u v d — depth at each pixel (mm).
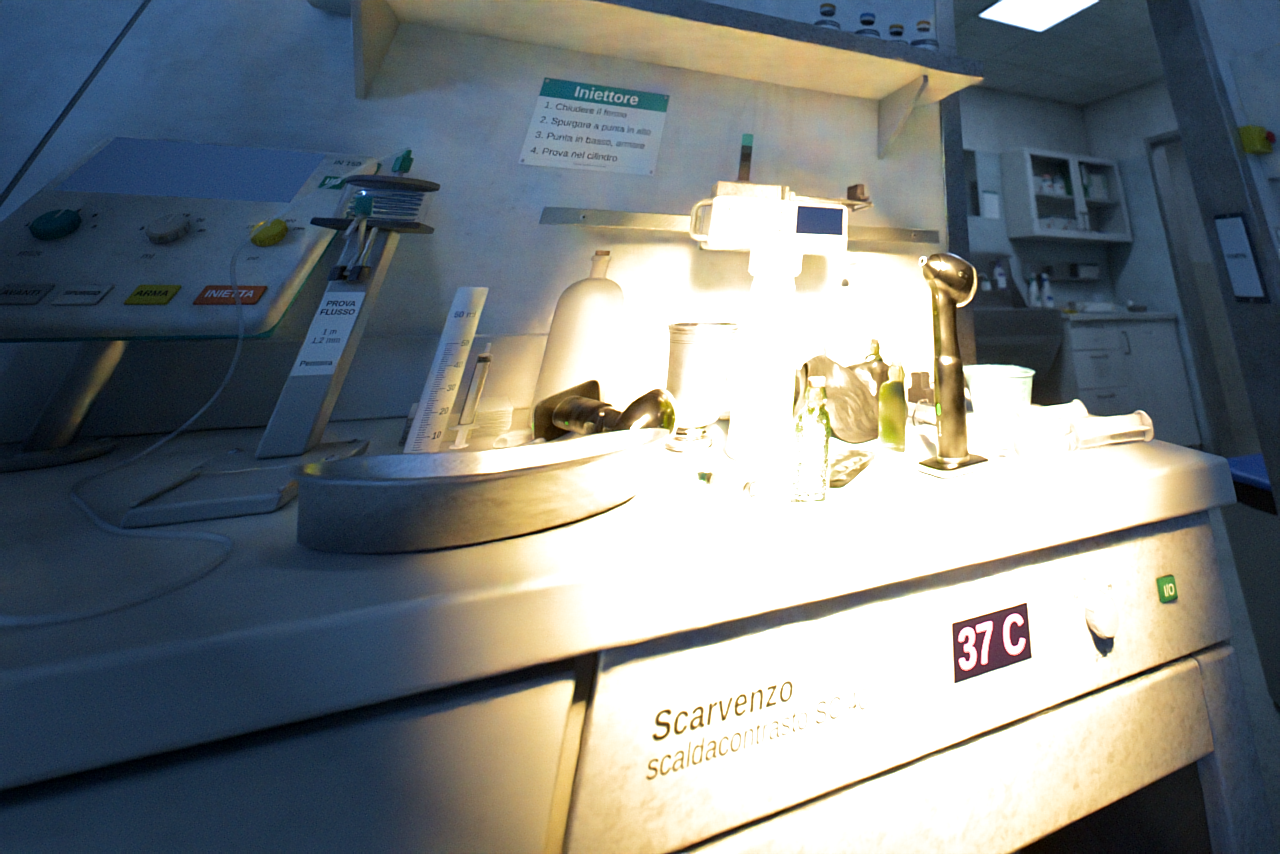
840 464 502
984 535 435
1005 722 405
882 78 1093
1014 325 3532
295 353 674
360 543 343
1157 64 4433
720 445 590
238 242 626
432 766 287
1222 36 2011
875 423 667
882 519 411
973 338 1089
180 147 679
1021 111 5071
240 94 765
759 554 369
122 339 547
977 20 3740
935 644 406
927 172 1209
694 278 920
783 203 878
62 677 244
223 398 635
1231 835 442
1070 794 404
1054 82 4847
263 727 261
